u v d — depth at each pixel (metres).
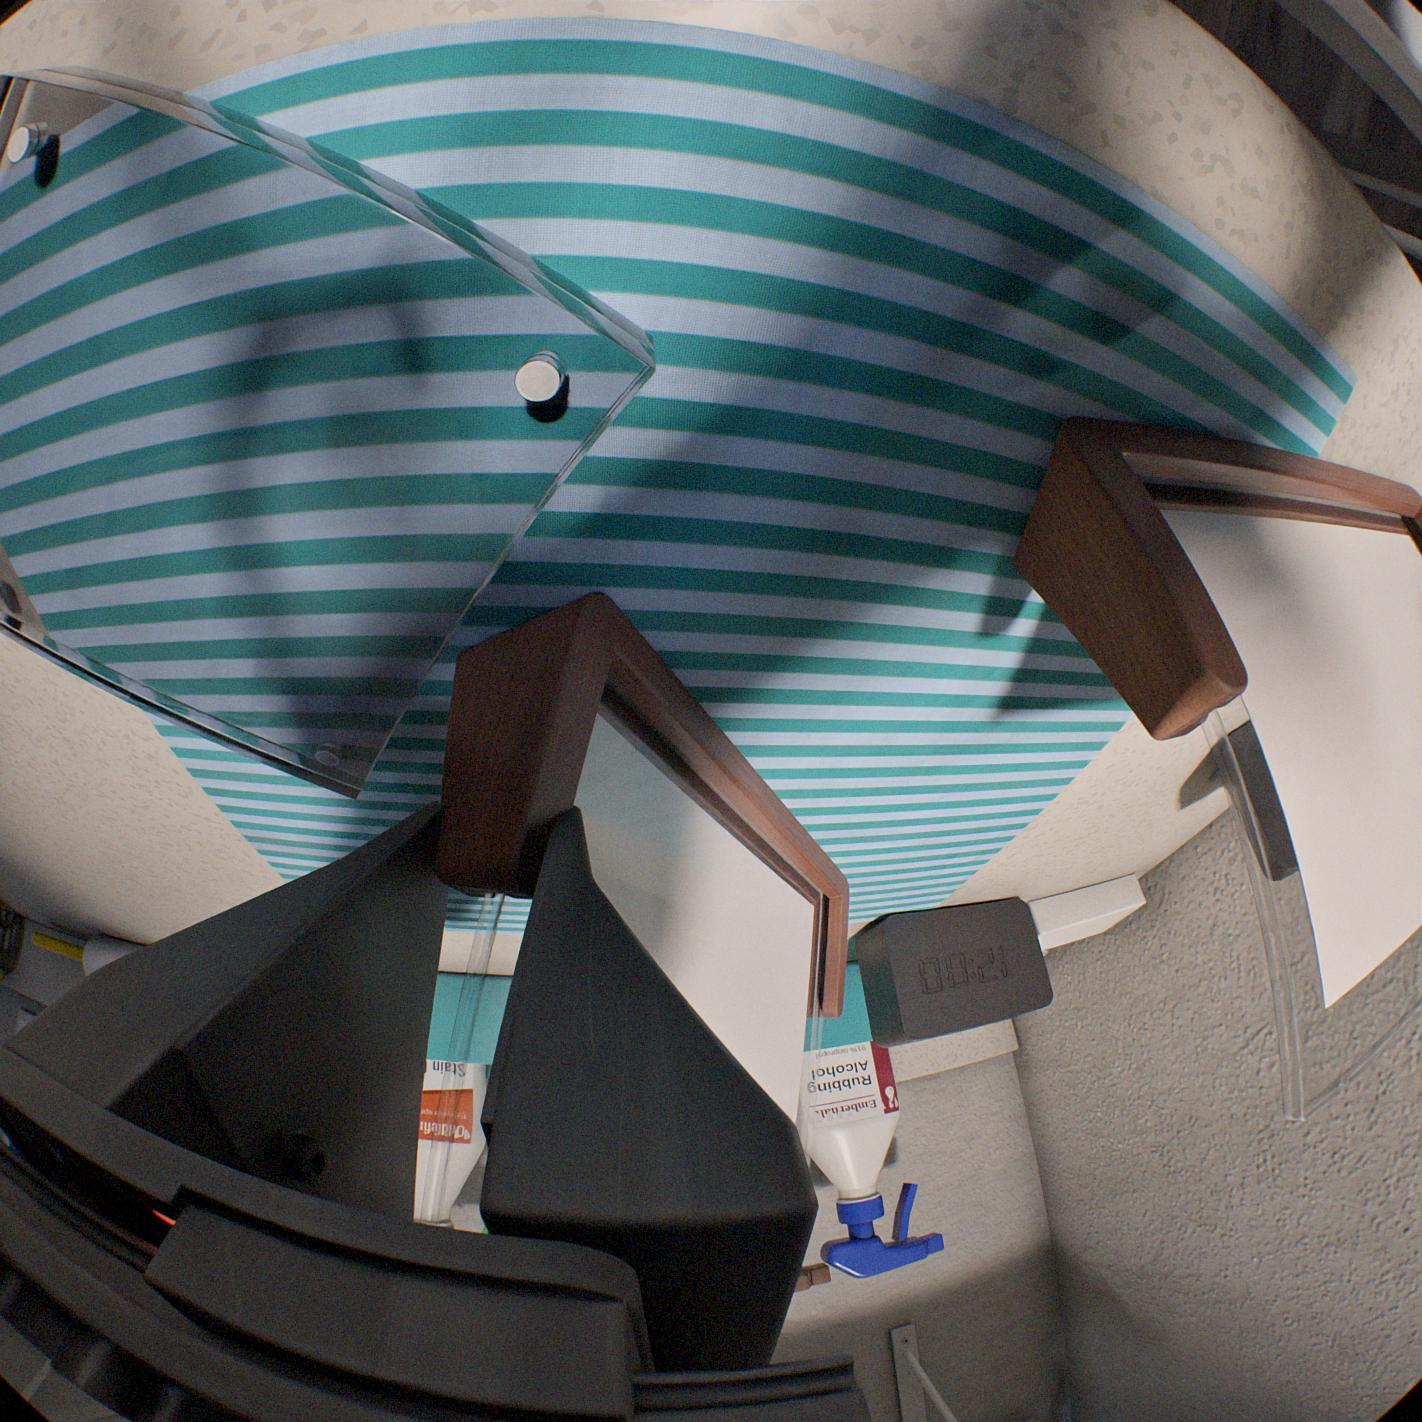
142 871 0.211
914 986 0.272
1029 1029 0.461
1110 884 0.340
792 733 0.162
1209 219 0.058
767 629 0.132
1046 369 0.087
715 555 0.115
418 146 0.051
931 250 0.071
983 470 0.104
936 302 0.078
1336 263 0.055
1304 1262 0.105
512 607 0.119
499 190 0.059
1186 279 0.068
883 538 0.115
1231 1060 0.241
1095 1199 0.309
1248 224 0.056
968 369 0.087
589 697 0.107
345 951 0.059
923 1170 0.394
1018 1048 0.470
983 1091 0.449
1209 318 0.074
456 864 0.088
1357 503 0.095
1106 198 0.060
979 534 0.116
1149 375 0.086
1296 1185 0.147
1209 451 0.091
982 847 0.246
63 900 0.259
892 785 0.191
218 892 0.228
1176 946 0.318
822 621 0.132
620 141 0.056
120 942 0.312
